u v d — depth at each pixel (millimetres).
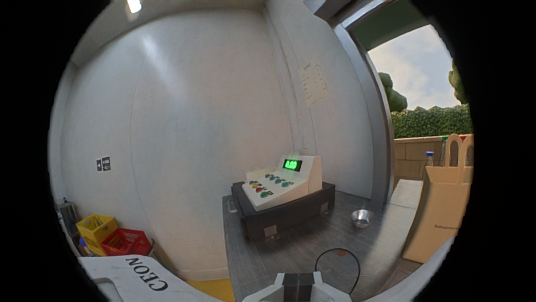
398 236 119
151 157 625
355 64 276
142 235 465
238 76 827
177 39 628
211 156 769
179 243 650
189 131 721
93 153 357
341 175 534
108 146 456
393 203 253
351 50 261
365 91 281
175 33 607
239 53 826
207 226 740
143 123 597
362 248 164
